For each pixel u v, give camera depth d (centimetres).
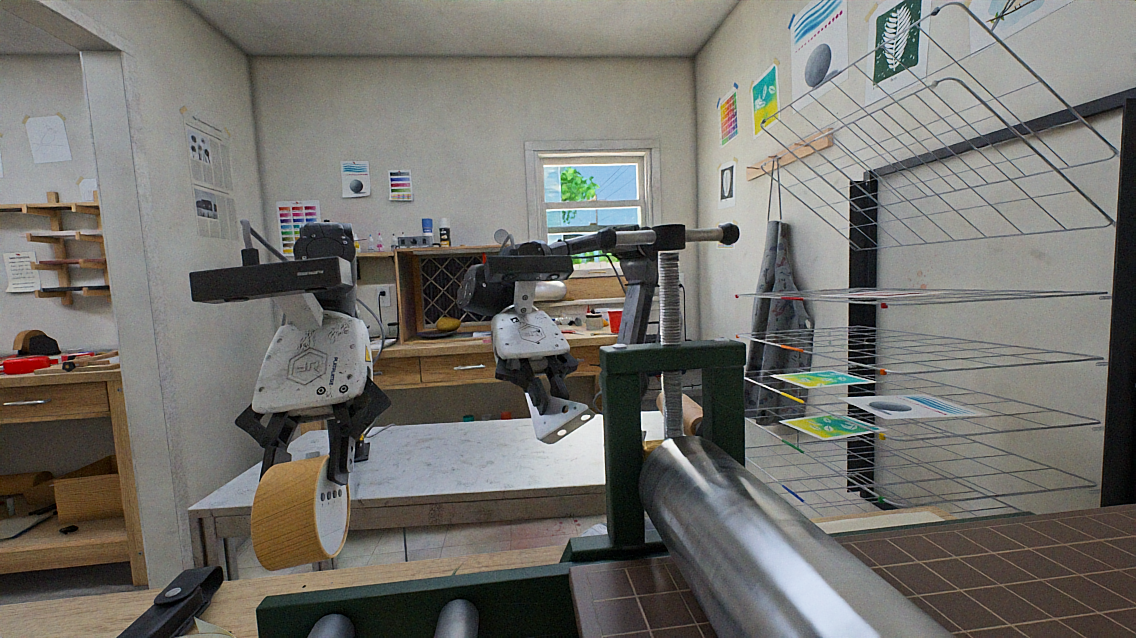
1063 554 25.9
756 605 14.9
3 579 181.2
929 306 116.3
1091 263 83.3
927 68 113.3
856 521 56.5
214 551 68.2
